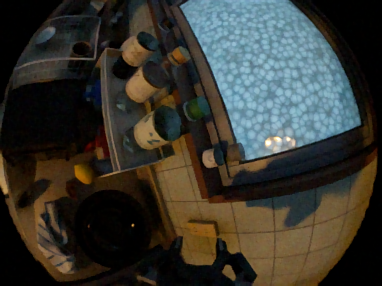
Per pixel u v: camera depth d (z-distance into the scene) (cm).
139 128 26.9
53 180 28.3
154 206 48.4
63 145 24.1
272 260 25.5
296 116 27.2
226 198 33.0
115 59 35.1
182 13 40.5
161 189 47.4
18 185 16.4
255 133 34.4
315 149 23.9
